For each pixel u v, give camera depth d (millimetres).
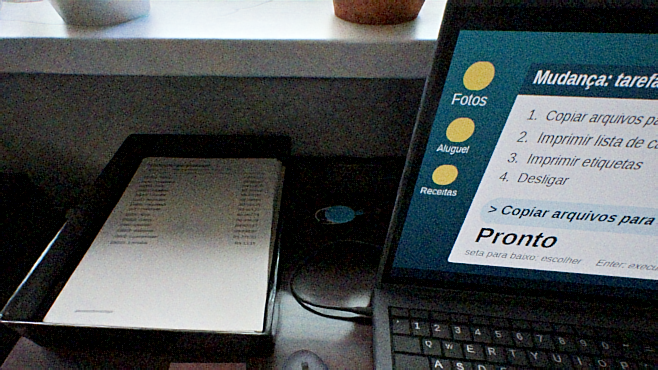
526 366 270
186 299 310
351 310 321
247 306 303
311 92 450
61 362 300
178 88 460
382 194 446
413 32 261
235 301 307
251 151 535
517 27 183
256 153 538
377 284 317
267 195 407
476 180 240
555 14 178
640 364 268
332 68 272
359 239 393
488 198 247
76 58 282
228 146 531
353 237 395
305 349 304
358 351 301
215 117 492
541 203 244
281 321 323
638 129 206
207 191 414
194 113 489
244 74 282
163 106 484
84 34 273
